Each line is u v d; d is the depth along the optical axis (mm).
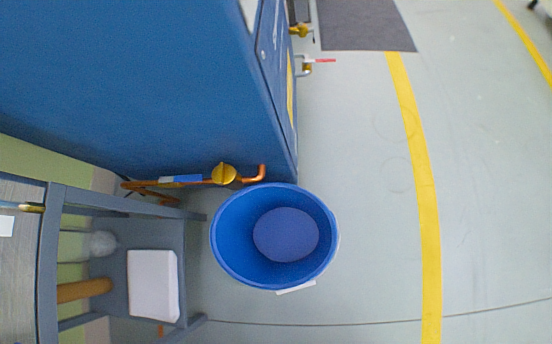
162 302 577
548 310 620
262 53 206
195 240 785
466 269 695
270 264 688
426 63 910
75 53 140
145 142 345
